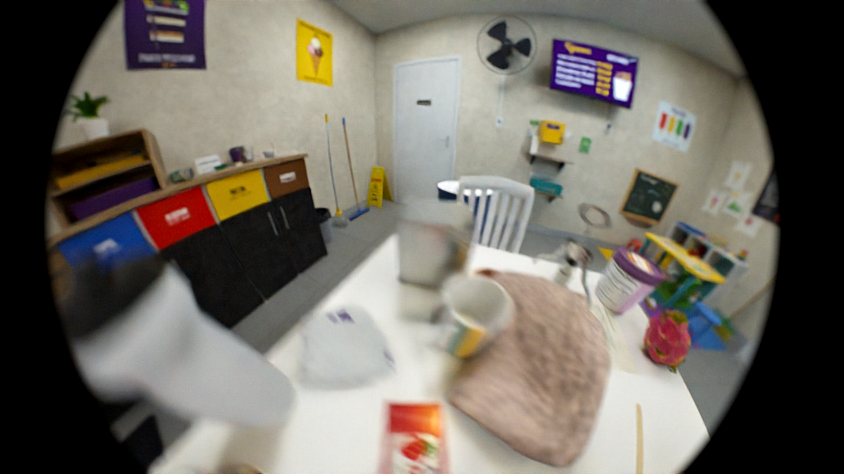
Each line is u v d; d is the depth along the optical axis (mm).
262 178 805
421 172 2344
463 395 124
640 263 175
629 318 177
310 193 1158
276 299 967
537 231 1952
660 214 1000
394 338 217
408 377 167
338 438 96
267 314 846
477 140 1839
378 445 96
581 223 1629
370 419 119
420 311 261
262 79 821
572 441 54
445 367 178
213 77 524
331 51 1226
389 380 162
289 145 1250
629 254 203
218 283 609
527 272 336
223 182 590
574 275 311
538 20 900
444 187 1122
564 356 109
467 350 170
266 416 74
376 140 2405
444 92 1728
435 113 1895
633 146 986
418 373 172
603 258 1373
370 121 2175
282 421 91
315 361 155
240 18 458
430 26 1362
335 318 226
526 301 188
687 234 762
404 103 1984
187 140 529
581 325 121
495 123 1661
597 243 1589
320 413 116
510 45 993
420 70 1695
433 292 298
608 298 213
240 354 79
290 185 988
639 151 964
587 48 756
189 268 465
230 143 794
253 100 832
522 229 794
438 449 93
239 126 813
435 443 99
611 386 101
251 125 891
